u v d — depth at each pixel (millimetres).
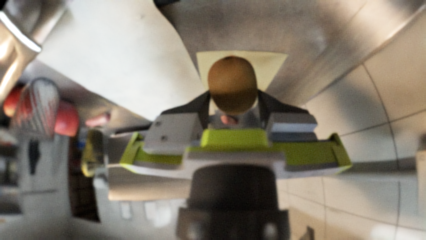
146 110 281
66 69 86
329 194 189
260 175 54
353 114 138
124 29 83
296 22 106
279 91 288
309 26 109
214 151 58
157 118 89
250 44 145
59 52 59
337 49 121
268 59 175
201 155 57
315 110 220
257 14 100
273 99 106
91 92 155
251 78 103
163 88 213
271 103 99
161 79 187
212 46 142
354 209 129
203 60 164
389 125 83
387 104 83
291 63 186
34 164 649
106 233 1199
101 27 69
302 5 82
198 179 58
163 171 77
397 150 73
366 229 98
